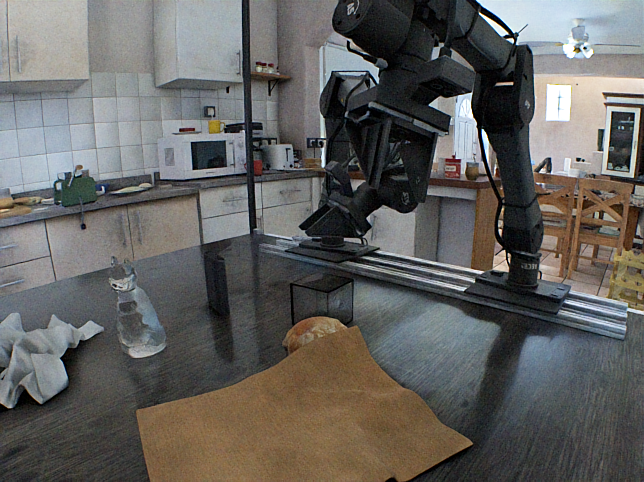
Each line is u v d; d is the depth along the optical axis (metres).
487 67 0.528
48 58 1.523
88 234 1.670
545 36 4.031
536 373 0.520
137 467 0.365
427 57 0.410
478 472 0.358
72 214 1.594
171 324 0.698
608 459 0.350
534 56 4.936
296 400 0.480
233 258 1.115
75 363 0.557
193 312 0.750
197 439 0.399
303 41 2.705
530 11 3.307
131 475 0.354
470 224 2.407
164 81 2.176
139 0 2.024
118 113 2.143
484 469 0.361
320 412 0.455
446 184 2.101
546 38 4.103
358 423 0.418
